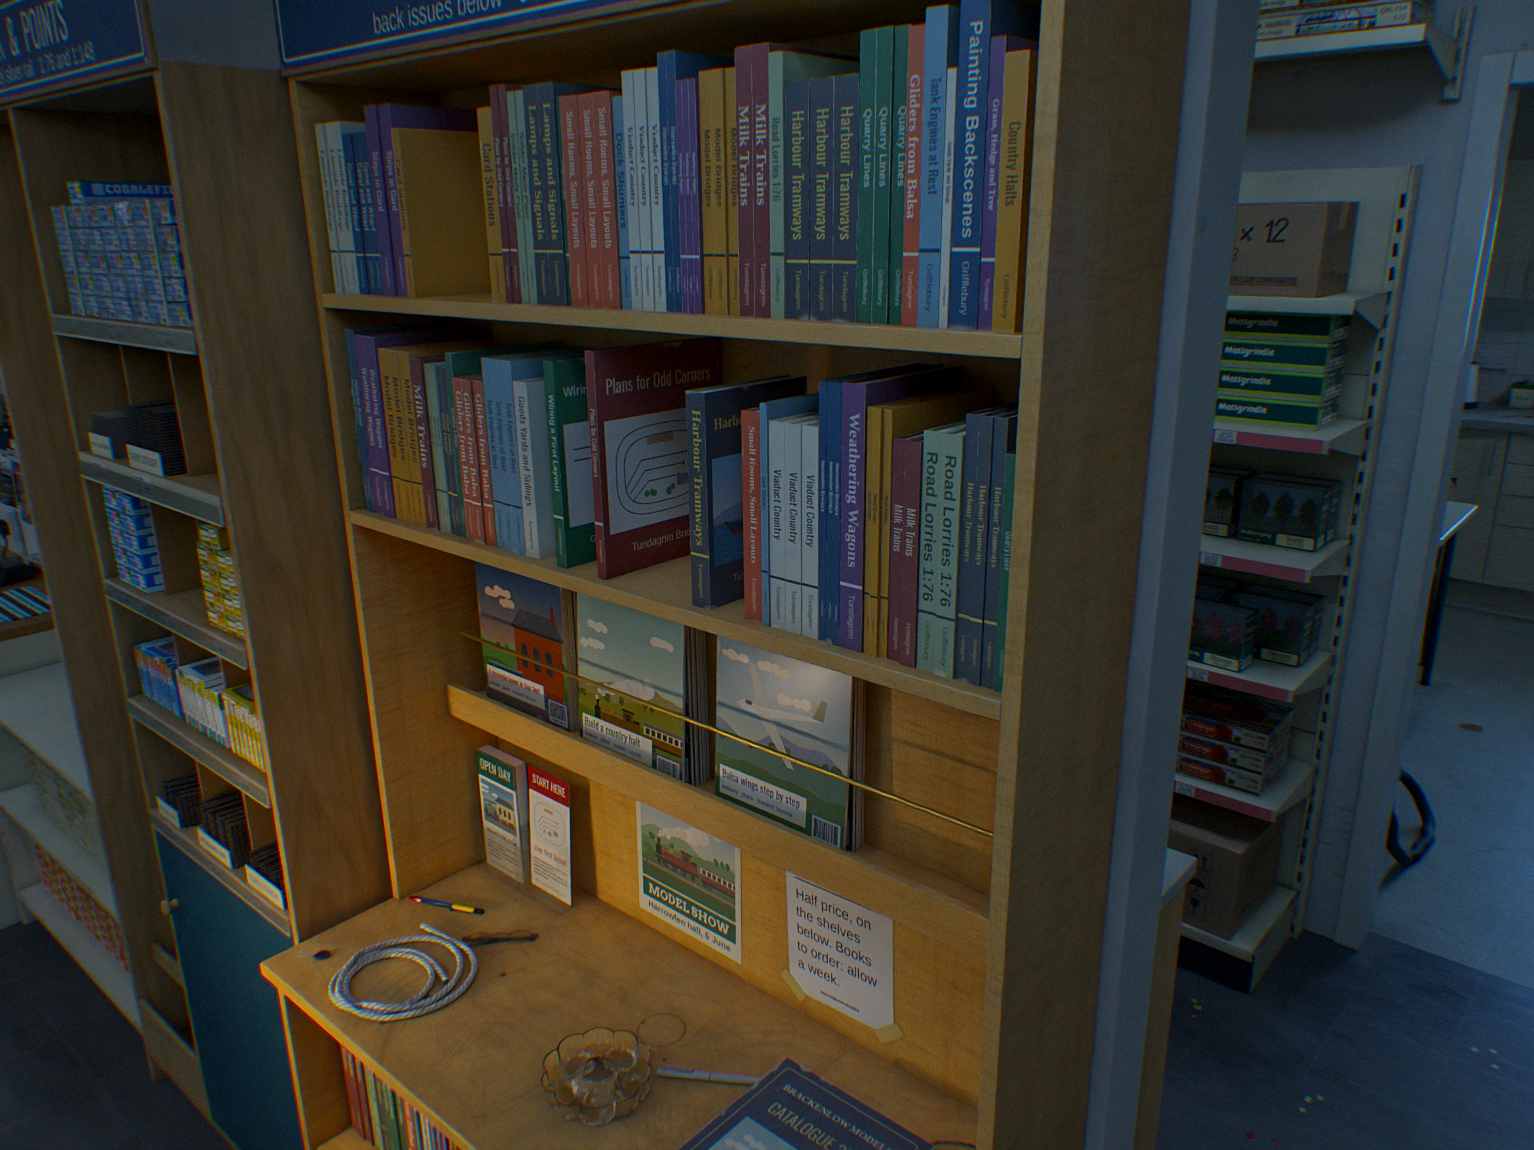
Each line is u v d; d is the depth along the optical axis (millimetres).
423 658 1733
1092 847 1103
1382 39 2127
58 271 1767
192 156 1383
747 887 1534
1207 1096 2406
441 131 1375
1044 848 1014
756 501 1087
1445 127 2352
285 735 1625
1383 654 2664
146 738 2009
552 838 1762
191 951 2079
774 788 1384
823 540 1043
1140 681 1083
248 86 1417
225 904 1890
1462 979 2763
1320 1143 2281
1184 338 981
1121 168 872
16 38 1582
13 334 2012
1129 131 870
